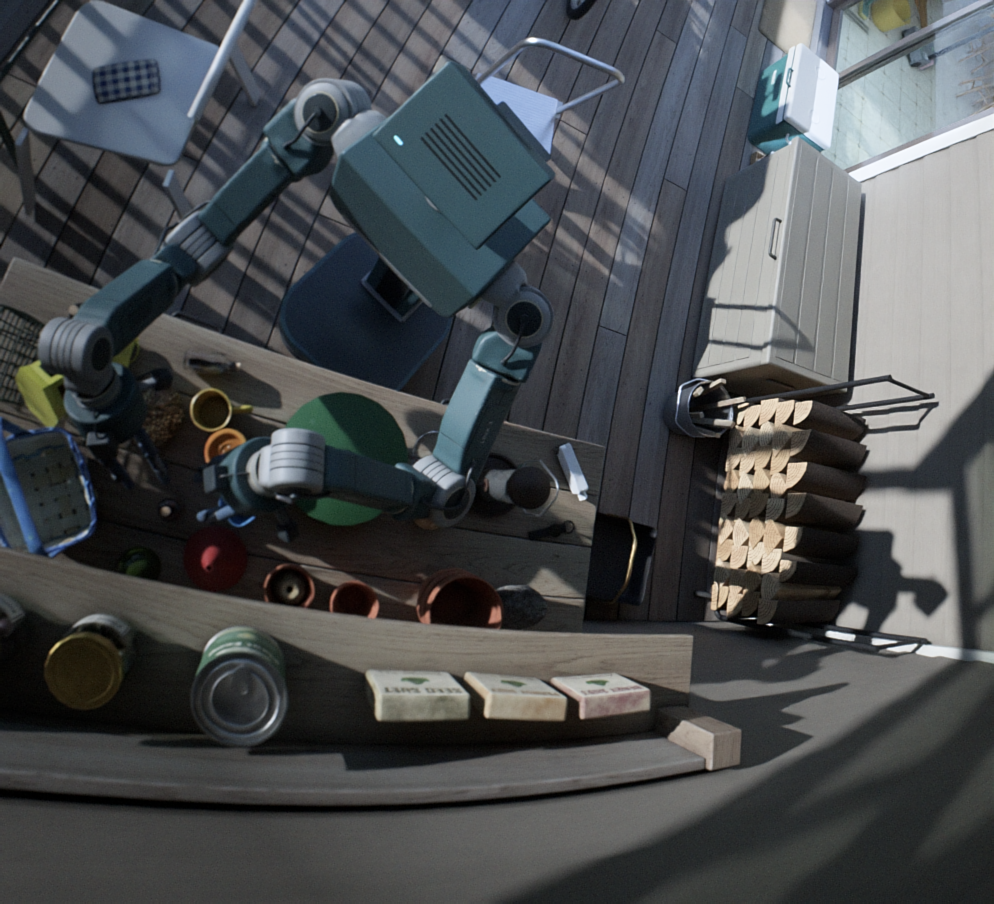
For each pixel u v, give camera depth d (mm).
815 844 580
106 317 423
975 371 2378
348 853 338
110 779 235
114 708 309
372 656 567
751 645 1999
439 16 1945
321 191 1547
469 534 1070
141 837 219
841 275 2813
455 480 822
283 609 498
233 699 361
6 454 353
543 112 1866
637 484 2349
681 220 2816
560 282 2253
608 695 713
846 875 504
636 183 2640
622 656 850
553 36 2377
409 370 1523
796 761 858
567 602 1203
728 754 784
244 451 535
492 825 477
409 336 1540
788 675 1554
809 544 2185
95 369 395
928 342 2566
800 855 551
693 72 3048
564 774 611
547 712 638
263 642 441
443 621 910
